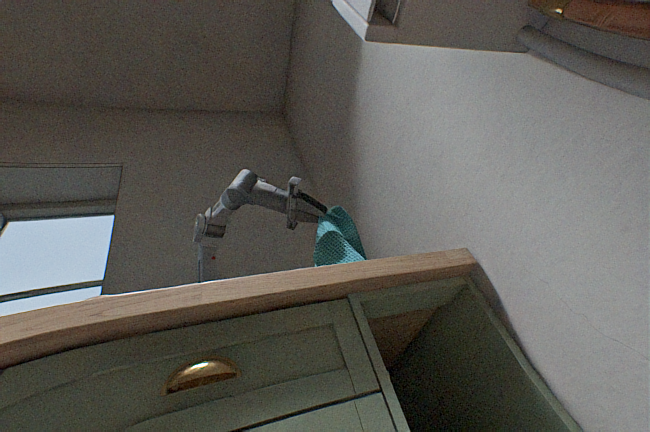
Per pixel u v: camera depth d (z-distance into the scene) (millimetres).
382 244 1068
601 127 480
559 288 545
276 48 1903
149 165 1620
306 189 1704
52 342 478
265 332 548
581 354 530
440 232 800
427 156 825
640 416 495
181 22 1697
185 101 1971
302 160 1852
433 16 472
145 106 1930
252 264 1335
